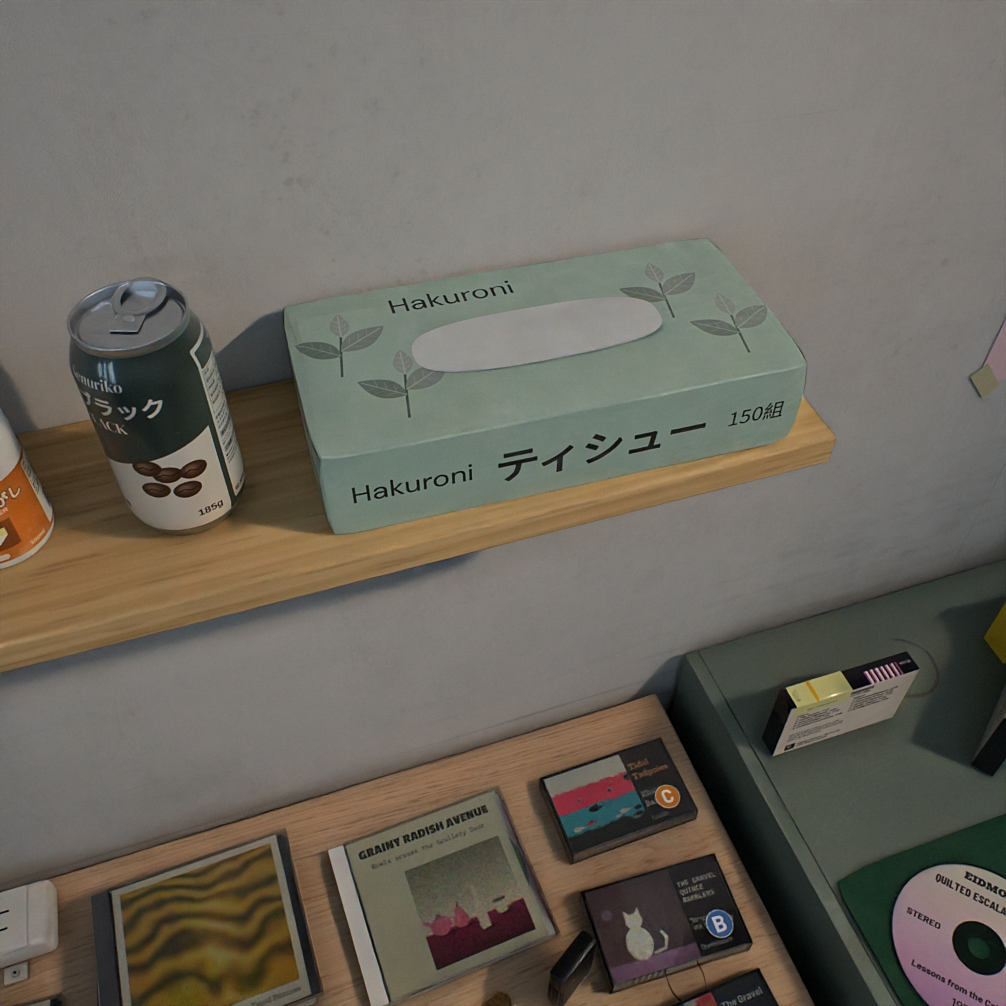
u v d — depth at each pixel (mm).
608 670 831
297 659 676
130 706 651
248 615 627
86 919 725
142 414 371
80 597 406
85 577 413
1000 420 763
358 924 715
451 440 408
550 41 428
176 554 423
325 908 733
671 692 899
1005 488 841
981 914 684
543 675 801
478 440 413
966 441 768
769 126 498
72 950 710
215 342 477
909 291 621
